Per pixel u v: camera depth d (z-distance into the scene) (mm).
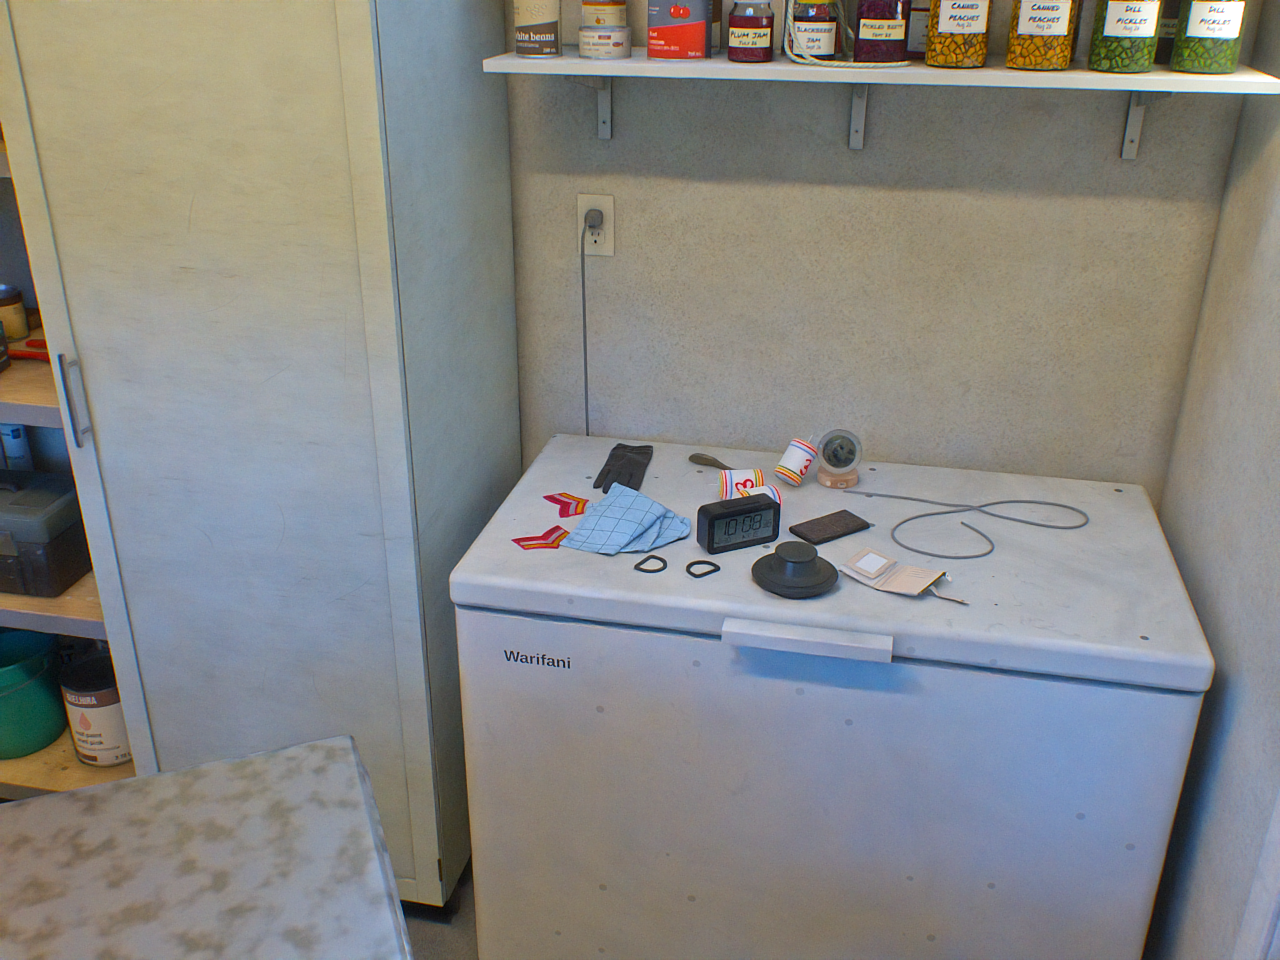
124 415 1959
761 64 1816
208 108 1713
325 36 1634
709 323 2283
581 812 1961
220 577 2052
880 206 2127
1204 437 1975
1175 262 2059
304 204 1740
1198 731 1853
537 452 2474
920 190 2102
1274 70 1782
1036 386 2197
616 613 1786
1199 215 2021
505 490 2384
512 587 1808
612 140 2182
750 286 2236
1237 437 1794
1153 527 1977
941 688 1723
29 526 2297
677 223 2218
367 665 2060
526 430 2459
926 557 1878
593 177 2217
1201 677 1625
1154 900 1809
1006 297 2144
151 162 1766
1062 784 1744
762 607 1739
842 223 2153
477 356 2146
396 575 1964
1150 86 1676
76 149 1784
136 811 1147
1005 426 2239
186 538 2034
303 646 2074
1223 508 1832
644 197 2212
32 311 2531
